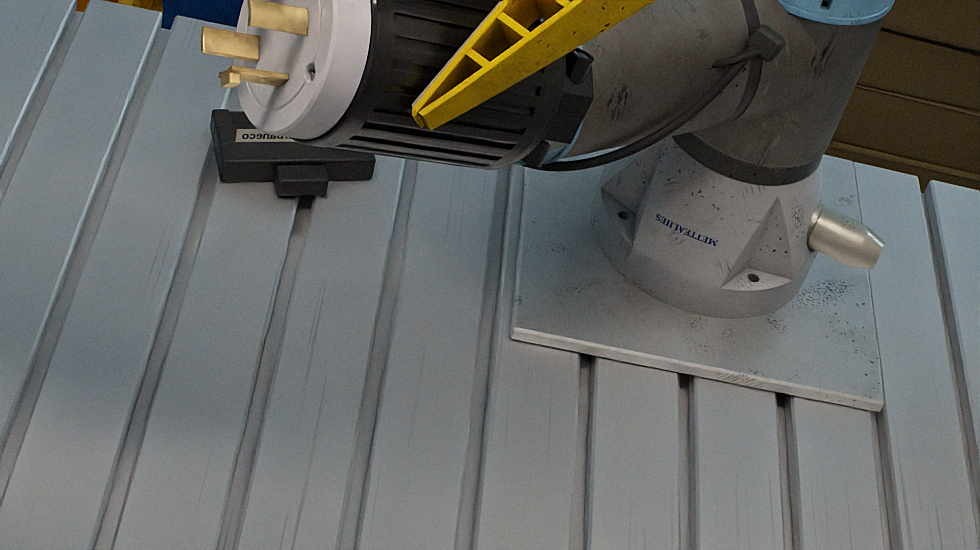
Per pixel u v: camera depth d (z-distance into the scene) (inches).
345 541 30.09
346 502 30.72
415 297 34.22
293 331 32.84
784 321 35.54
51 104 36.07
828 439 33.82
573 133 20.41
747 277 34.96
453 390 32.63
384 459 31.03
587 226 36.36
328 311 33.42
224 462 30.18
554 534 30.62
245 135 35.42
